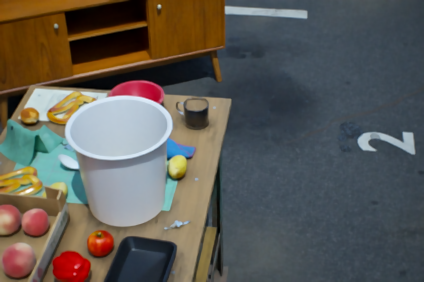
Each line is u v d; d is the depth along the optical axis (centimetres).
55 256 199.7
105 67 383.3
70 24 379.5
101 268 196.0
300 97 399.5
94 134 212.9
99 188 199.6
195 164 229.2
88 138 211.5
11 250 190.2
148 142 216.2
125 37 407.1
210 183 222.1
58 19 356.9
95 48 398.4
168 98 257.5
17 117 250.0
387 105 392.2
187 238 204.2
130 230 207.0
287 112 388.8
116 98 210.8
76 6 357.0
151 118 211.0
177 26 382.1
